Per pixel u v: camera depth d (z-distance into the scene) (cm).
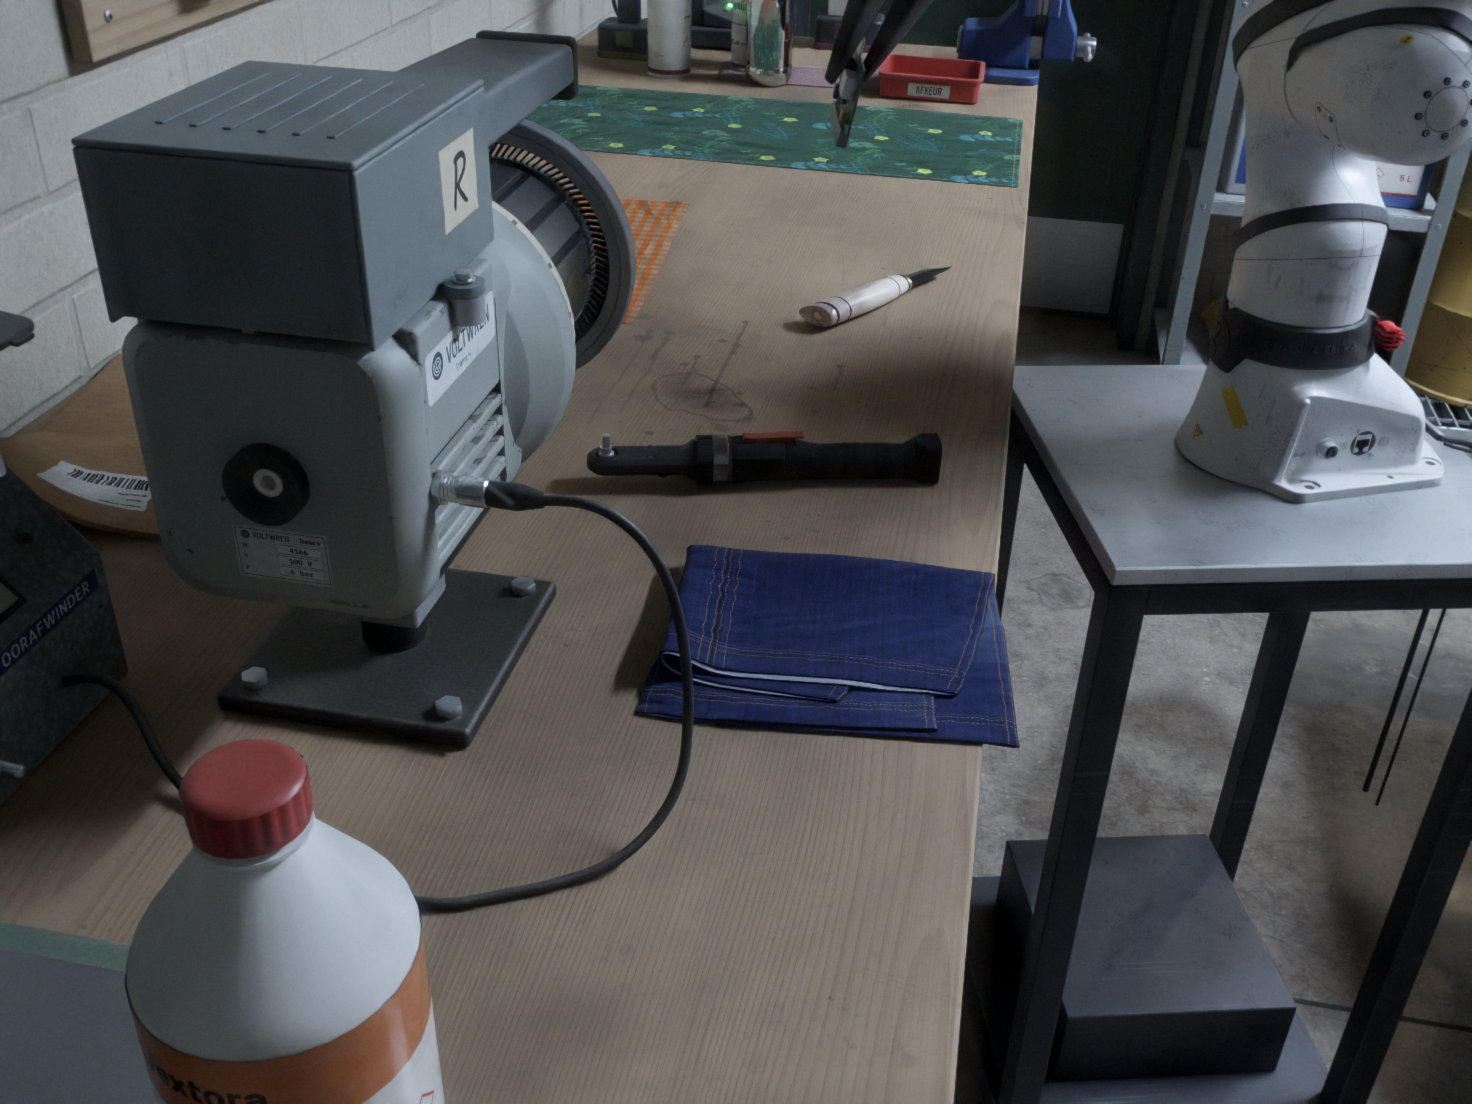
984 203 163.8
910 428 113.3
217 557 70.3
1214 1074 151.3
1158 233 341.6
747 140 183.6
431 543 69.5
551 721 80.1
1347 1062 143.9
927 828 73.4
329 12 149.6
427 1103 45.4
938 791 75.9
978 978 161.7
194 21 122.1
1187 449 124.7
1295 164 113.1
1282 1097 149.0
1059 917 128.3
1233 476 121.1
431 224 66.1
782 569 91.6
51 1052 54.9
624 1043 61.3
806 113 196.1
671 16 207.1
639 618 89.2
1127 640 112.4
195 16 122.2
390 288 62.5
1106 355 354.0
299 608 87.0
